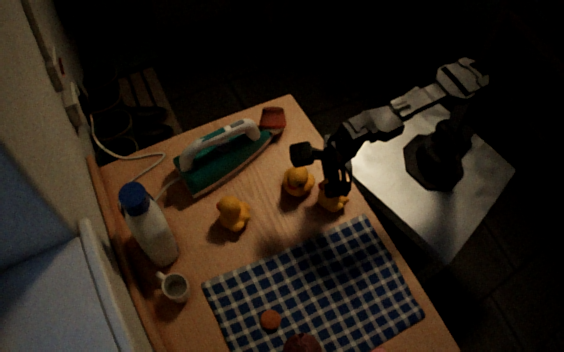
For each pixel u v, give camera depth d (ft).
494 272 6.340
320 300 3.011
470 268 6.359
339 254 3.205
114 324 1.726
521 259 6.489
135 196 2.424
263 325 2.851
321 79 8.198
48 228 1.739
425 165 3.911
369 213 3.412
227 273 3.069
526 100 7.152
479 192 3.951
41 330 1.655
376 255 3.216
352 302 3.016
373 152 4.088
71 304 1.745
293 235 3.269
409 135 4.238
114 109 4.393
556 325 5.851
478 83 2.720
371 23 9.317
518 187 7.269
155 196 3.349
